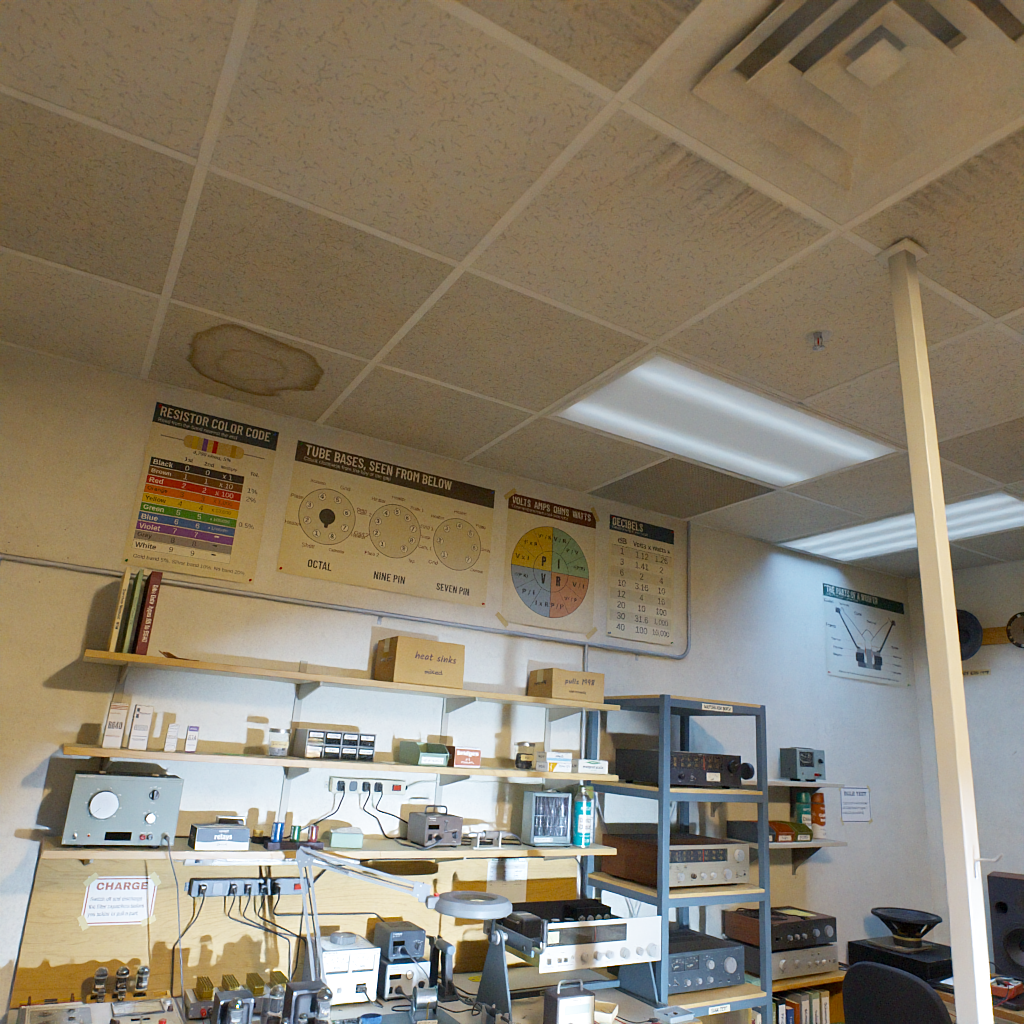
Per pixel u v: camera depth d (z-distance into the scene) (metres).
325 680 2.388
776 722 3.744
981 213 1.543
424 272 1.879
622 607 3.400
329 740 2.466
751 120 1.365
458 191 1.591
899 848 4.010
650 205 1.594
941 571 1.436
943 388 2.266
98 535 2.391
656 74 1.281
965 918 1.263
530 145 1.455
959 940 1.264
